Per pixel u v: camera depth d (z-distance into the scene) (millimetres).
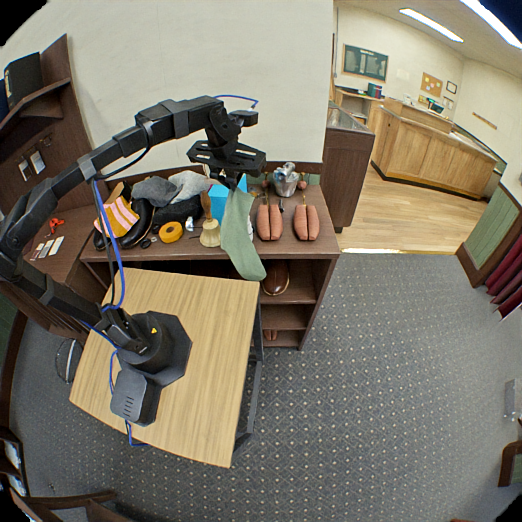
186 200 716
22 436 596
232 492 775
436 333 1308
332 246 623
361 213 2123
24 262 177
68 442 775
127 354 402
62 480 516
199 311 561
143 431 363
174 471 832
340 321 1434
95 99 480
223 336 520
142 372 446
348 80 2972
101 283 758
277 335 1289
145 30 319
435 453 758
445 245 1864
